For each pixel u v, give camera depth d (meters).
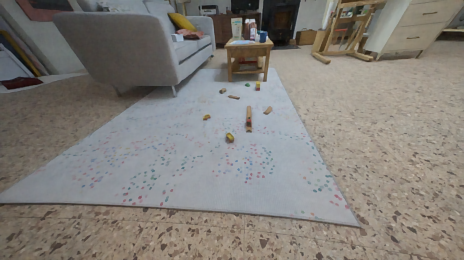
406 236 0.541
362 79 1.725
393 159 0.802
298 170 0.752
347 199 0.639
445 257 0.503
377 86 1.547
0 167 0.882
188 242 0.537
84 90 1.807
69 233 0.591
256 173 0.746
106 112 1.352
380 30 2.207
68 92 1.764
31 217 0.651
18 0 1.989
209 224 0.578
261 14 3.939
